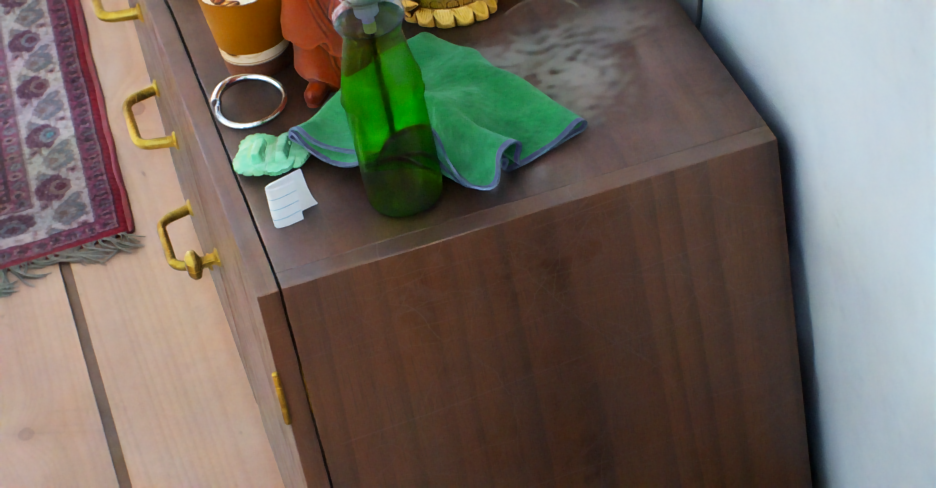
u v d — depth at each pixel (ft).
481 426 6.364
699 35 6.518
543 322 6.230
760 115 6.390
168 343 9.152
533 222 6.048
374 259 5.984
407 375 6.205
